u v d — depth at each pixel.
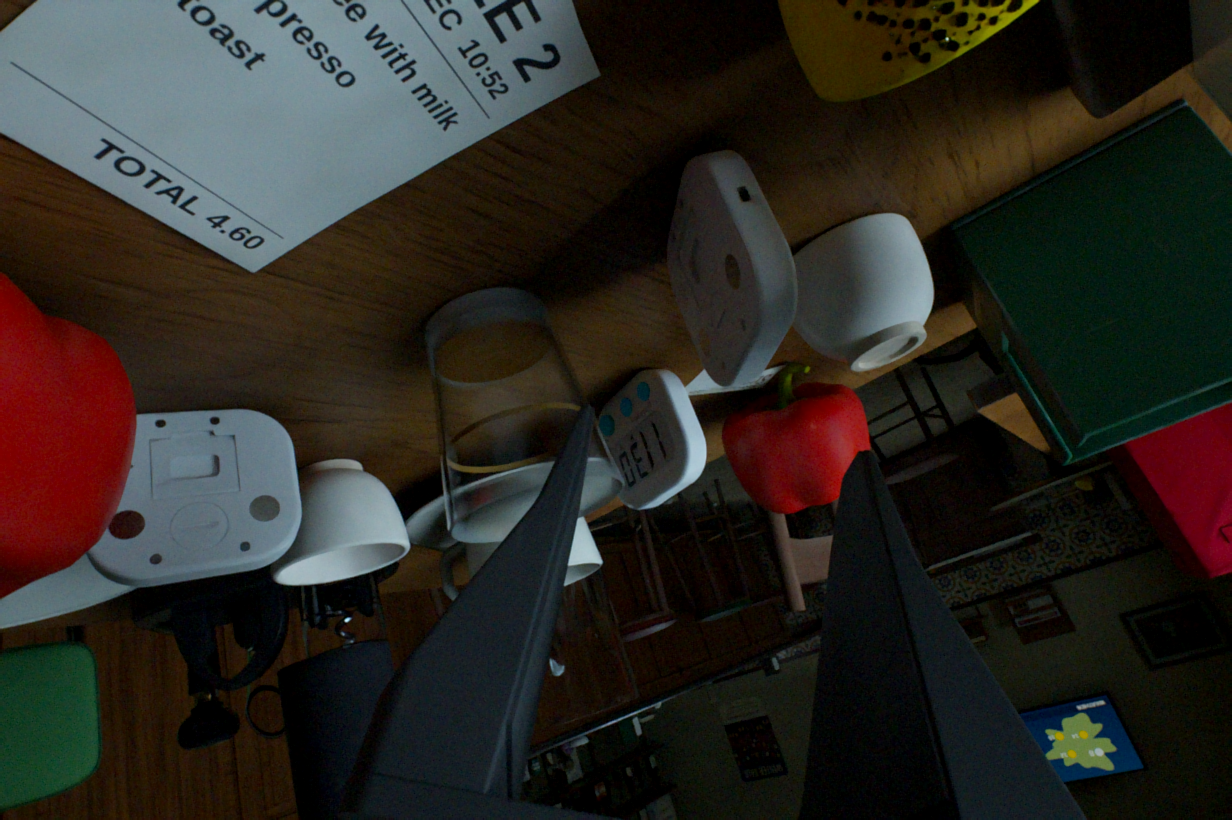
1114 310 0.251
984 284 0.280
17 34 0.113
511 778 0.120
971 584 5.073
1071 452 0.339
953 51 0.110
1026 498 2.710
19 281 0.163
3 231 0.149
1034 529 4.847
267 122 0.145
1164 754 4.261
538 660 0.125
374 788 0.091
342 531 0.286
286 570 0.309
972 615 5.044
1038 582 4.796
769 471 0.373
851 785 0.129
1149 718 4.332
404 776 0.093
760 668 6.033
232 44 0.127
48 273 0.164
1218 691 4.134
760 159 0.210
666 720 6.586
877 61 0.117
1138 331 0.246
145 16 0.118
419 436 0.321
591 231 0.217
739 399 0.418
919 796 0.105
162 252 0.169
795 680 5.833
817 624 5.727
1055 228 0.266
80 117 0.130
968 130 0.230
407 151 0.164
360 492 0.301
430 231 0.194
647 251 0.238
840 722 0.137
